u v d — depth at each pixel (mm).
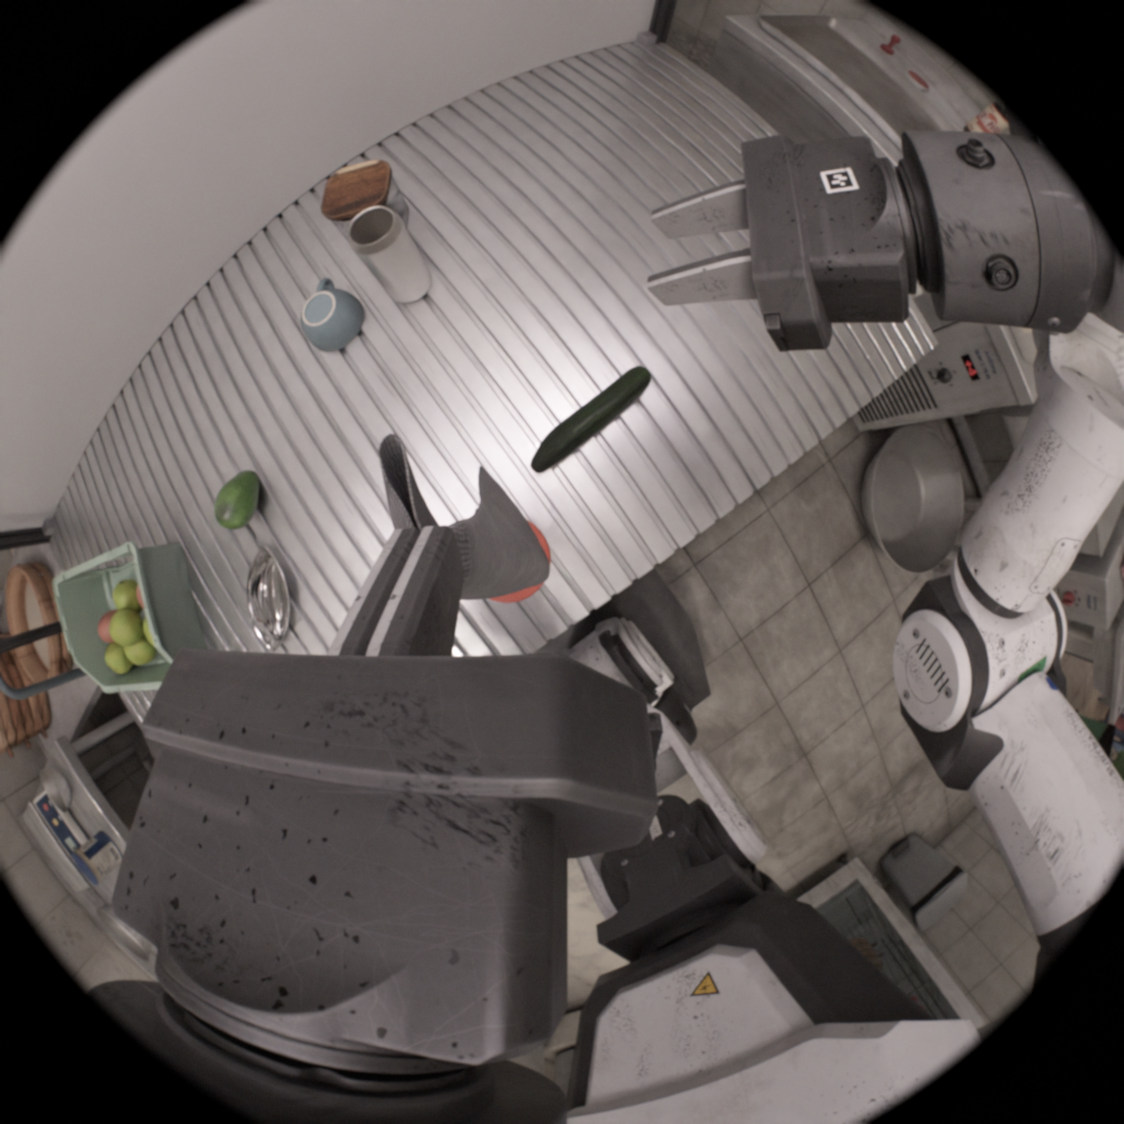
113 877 609
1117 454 79
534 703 66
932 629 196
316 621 600
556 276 540
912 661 217
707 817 376
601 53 463
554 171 520
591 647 684
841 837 1497
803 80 402
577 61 467
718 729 1394
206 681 71
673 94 482
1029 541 140
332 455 568
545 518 585
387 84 375
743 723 1394
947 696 180
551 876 54
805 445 576
